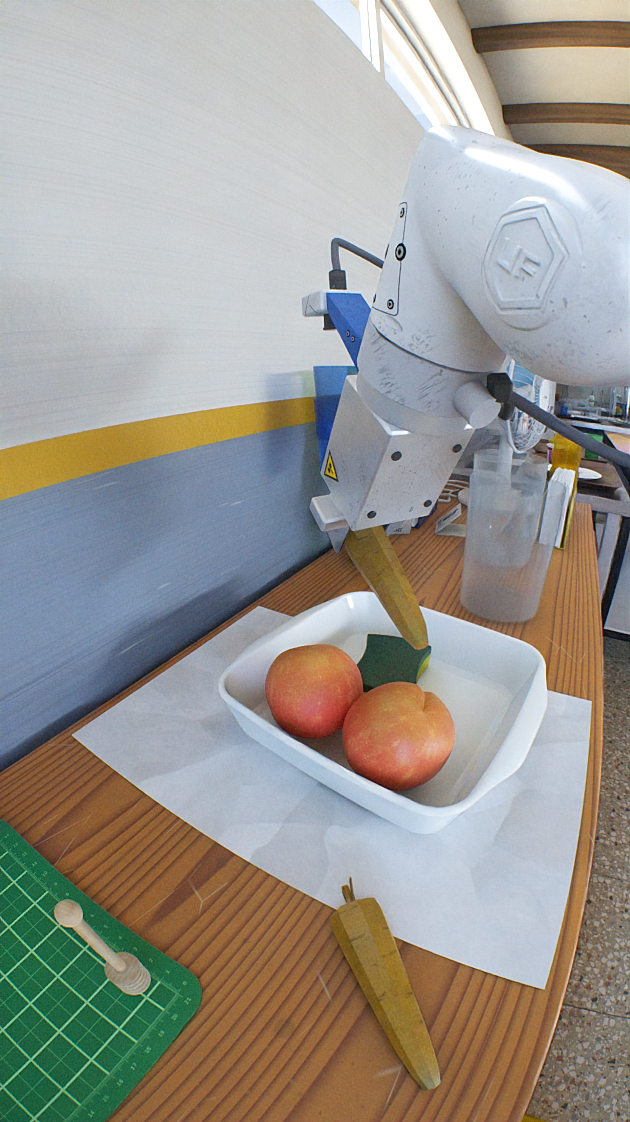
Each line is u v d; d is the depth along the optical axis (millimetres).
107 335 364
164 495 470
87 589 406
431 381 202
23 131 228
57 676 389
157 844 276
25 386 312
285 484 664
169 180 363
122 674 461
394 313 190
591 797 289
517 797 302
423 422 224
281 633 440
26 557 345
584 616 547
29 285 288
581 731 357
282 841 282
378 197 733
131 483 429
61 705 396
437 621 468
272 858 269
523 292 107
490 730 367
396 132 745
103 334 361
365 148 655
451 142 126
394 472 256
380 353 208
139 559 457
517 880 236
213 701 425
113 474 408
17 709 353
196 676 462
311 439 701
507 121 1830
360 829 290
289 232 542
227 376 512
